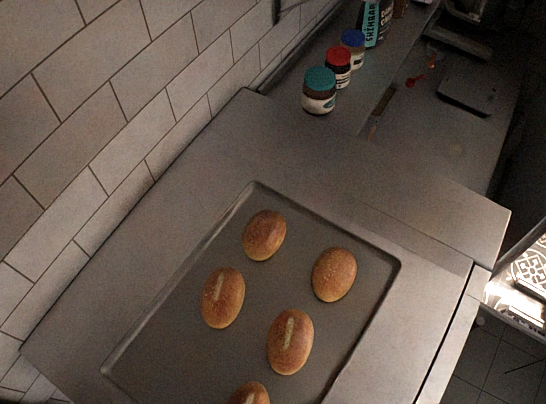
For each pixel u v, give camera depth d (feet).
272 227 2.357
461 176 4.710
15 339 2.126
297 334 2.032
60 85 1.687
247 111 3.013
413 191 2.625
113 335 2.214
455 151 4.894
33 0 1.361
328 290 2.201
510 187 4.958
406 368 2.078
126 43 1.912
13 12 1.314
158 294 2.278
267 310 2.263
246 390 1.931
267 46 3.196
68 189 2.036
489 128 5.080
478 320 2.615
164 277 2.385
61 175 1.947
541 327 4.289
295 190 2.655
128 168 2.411
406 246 2.433
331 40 3.863
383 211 2.559
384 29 3.634
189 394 2.044
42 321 2.256
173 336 2.202
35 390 2.494
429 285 2.304
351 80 3.569
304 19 3.538
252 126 2.938
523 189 4.211
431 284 2.307
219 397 2.034
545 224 3.133
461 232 2.465
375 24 3.514
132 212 2.613
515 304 4.547
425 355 2.106
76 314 2.278
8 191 1.688
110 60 1.877
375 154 2.782
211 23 2.427
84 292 2.346
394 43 3.832
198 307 2.282
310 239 2.472
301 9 3.389
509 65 5.721
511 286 4.663
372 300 2.269
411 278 2.331
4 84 1.433
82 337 2.209
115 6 1.731
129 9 1.814
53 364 2.129
